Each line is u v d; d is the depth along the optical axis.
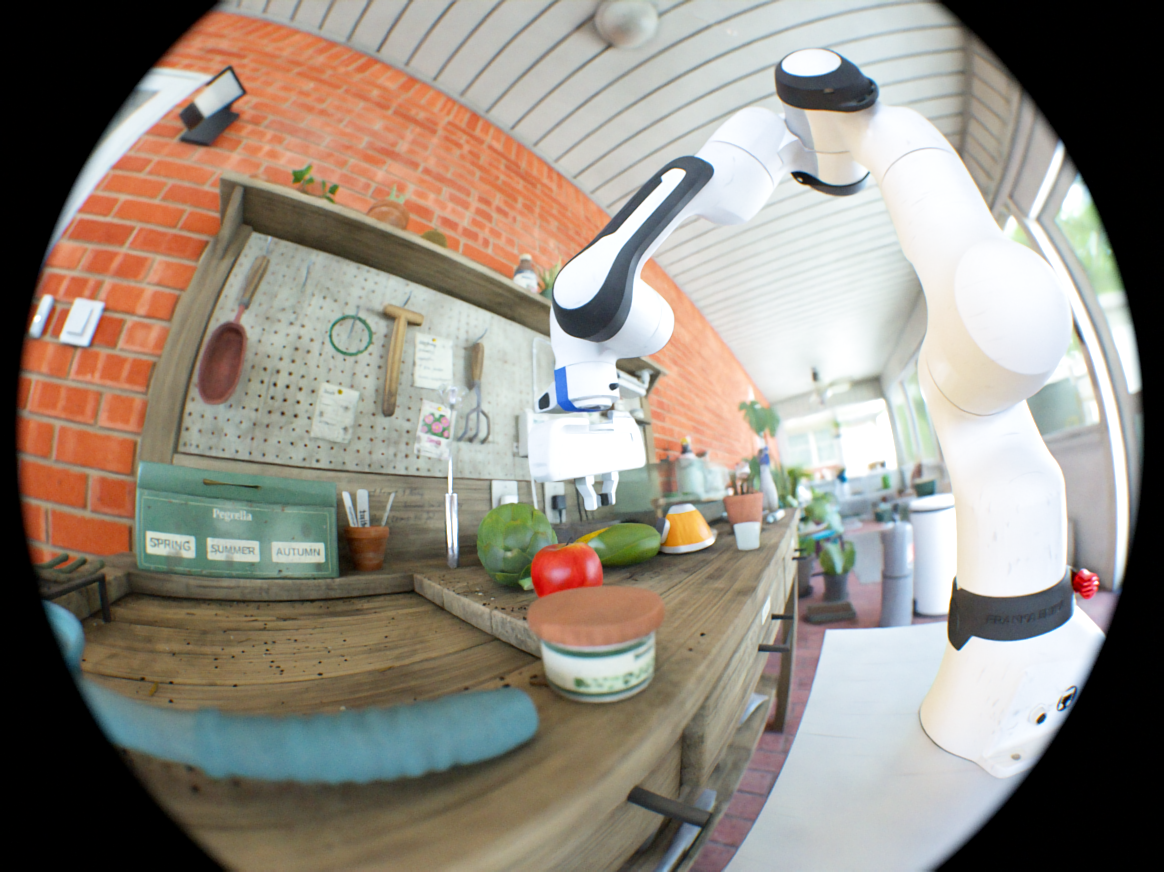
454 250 0.778
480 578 0.385
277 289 0.388
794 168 0.260
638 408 1.303
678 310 2.222
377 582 0.355
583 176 1.390
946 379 0.139
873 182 1.061
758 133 0.228
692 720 0.162
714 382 2.563
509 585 0.324
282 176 0.384
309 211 0.360
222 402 0.286
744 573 0.297
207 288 0.269
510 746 0.074
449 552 0.454
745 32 0.498
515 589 0.331
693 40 0.595
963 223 0.090
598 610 0.136
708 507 0.847
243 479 0.248
